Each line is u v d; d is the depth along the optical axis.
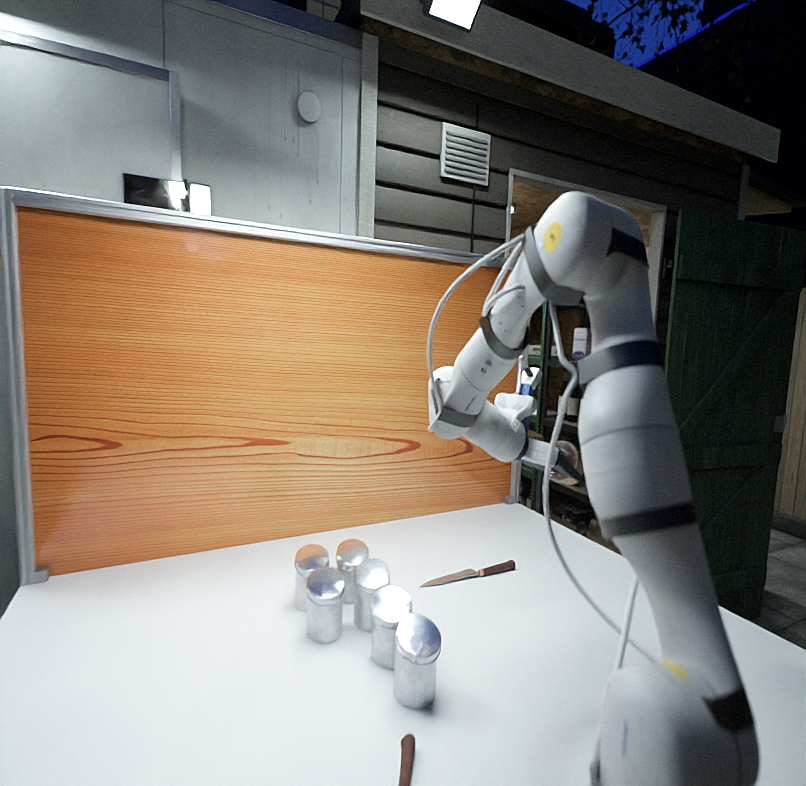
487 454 1.845
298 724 0.793
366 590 1.028
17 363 1.117
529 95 1.890
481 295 1.746
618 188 2.159
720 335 2.408
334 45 1.536
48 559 1.215
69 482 1.217
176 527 1.349
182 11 1.340
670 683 0.382
